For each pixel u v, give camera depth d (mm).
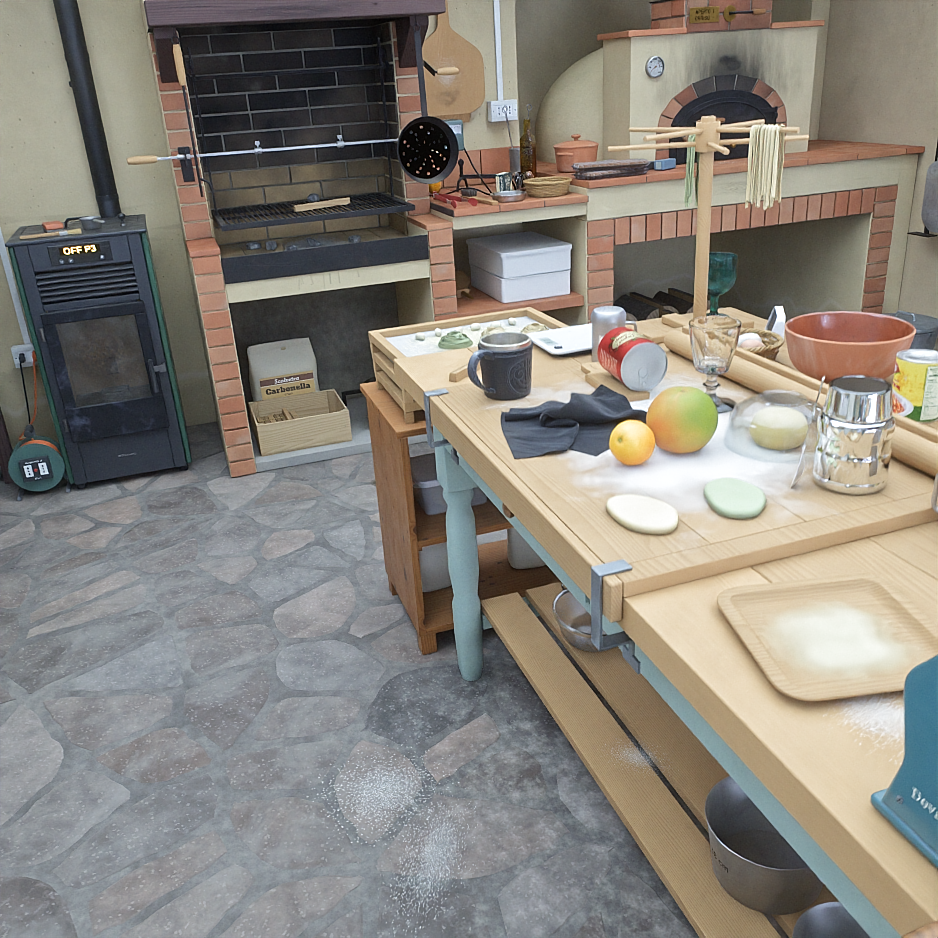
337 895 1640
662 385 1619
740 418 1451
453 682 2192
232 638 2425
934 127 3808
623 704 1780
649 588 1031
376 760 1957
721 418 1456
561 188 3463
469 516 2014
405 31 3169
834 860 727
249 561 2813
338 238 3618
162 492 3339
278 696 2186
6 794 1931
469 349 1985
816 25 3756
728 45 3681
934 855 658
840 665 885
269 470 3473
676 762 1624
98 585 2732
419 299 3603
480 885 1642
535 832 1746
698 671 895
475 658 2160
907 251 4071
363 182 3734
